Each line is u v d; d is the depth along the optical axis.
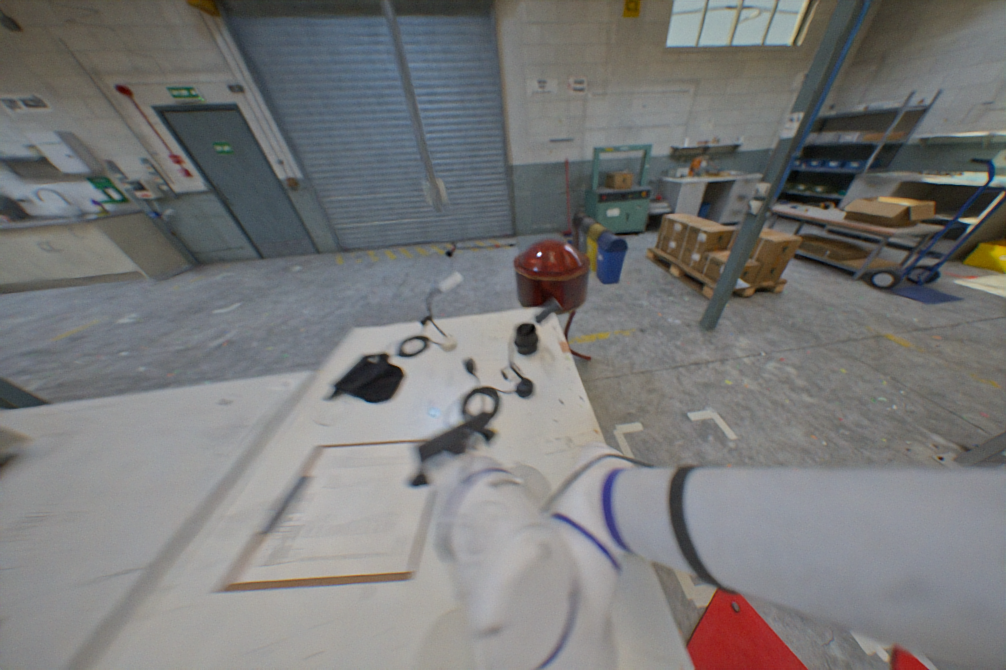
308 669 0.324
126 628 0.357
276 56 2.888
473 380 0.725
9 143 2.974
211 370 1.878
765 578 0.171
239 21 2.713
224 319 2.506
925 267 2.359
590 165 4.043
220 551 0.428
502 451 0.549
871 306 2.162
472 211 4.101
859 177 3.383
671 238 2.953
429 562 0.404
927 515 0.127
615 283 2.757
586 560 0.278
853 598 0.138
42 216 3.380
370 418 0.635
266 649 0.339
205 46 2.788
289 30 2.799
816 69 1.148
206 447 0.578
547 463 0.523
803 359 1.686
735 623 0.772
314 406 0.675
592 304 2.410
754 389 1.503
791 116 1.263
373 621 0.355
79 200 3.345
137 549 0.427
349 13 2.796
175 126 3.110
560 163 3.962
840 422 1.306
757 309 2.206
